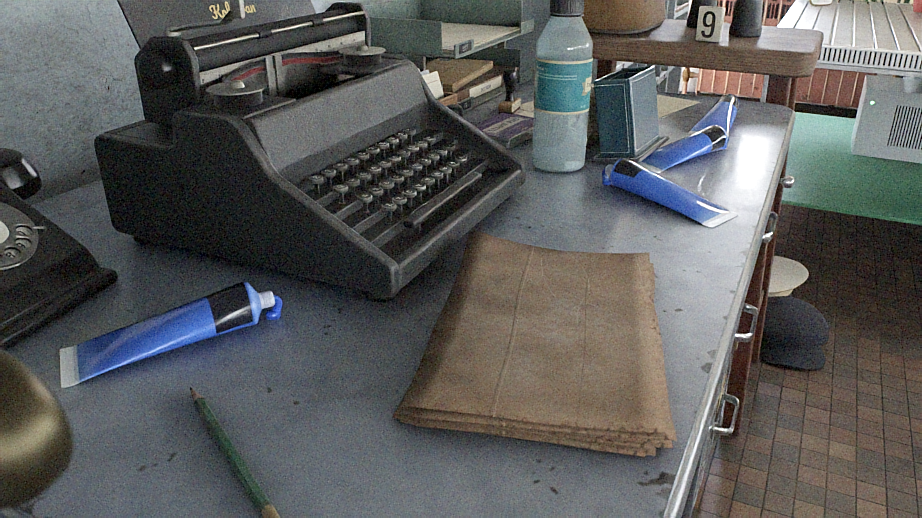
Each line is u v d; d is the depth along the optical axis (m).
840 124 3.027
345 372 0.513
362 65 0.783
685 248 0.699
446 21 1.439
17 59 0.890
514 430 0.445
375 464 0.427
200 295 0.617
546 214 0.779
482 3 1.391
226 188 0.617
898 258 2.373
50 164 0.959
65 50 0.946
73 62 0.960
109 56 1.007
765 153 0.975
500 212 0.784
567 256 0.643
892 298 2.126
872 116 2.571
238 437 0.449
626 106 0.896
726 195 0.830
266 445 0.442
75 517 0.388
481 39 1.231
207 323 0.537
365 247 0.578
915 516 1.350
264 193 0.600
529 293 0.580
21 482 0.166
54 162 0.963
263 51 0.738
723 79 3.855
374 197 0.668
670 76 3.008
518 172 0.801
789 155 2.636
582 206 0.800
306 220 0.592
